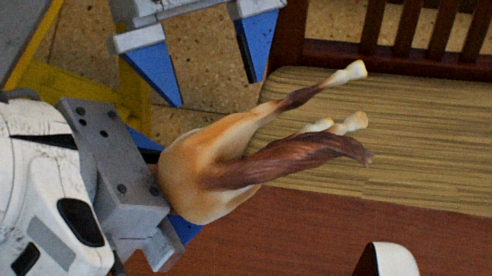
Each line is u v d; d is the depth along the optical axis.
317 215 1.222
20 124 0.772
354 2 2.235
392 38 2.205
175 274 1.191
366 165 0.772
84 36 2.185
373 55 1.602
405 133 1.571
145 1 0.824
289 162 0.778
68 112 0.841
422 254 1.209
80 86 1.967
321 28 2.209
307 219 1.220
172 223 0.865
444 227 1.222
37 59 2.162
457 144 1.566
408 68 1.608
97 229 0.770
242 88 2.151
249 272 1.194
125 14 0.845
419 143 1.565
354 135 1.567
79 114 0.844
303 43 1.589
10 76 1.396
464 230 1.221
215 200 0.810
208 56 2.176
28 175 0.763
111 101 1.957
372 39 1.572
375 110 1.584
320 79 1.606
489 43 2.207
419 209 1.229
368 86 1.603
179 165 0.814
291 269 1.197
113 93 1.963
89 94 1.961
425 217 1.226
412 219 1.224
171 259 0.849
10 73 1.388
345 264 1.201
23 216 0.767
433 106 1.591
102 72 2.155
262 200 1.227
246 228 1.214
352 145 0.774
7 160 0.755
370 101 1.591
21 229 0.768
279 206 1.225
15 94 0.793
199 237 1.208
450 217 1.226
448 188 1.538
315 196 1.231
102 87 1.985
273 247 1.206
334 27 2.211
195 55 2.176
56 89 1.963
